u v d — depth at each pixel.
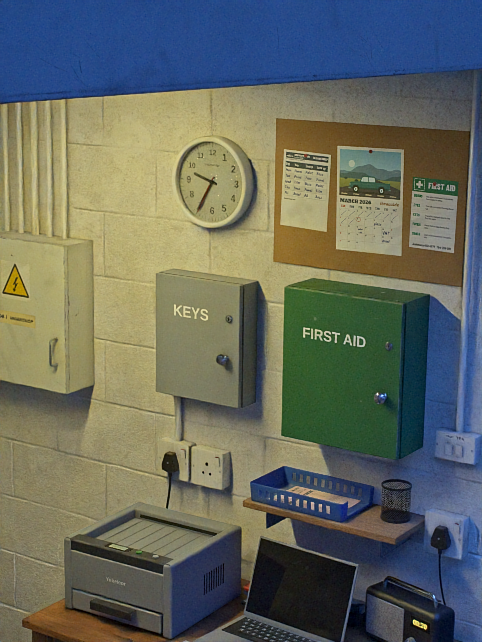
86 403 4.435
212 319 3.976
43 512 4.629
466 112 3.527
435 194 3.609
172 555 3.875
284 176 3.858
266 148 3.883
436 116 3.575
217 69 2.135
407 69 2.643
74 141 4.268
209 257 4.061
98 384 4.391
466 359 3.629
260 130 3.883
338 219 3.785
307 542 4.042
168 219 4.120
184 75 2.068
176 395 4.100
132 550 3.828
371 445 3.680
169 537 4.004
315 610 3.768
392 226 3.696
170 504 4.312
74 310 4.268
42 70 1.814
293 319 3.748
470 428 3.678
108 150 4.200
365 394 3.662
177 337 4.059
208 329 3.990
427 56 2.703
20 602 4.770
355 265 3.782
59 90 1.846
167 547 3.931
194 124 4.006
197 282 3.983
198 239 4.071
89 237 4.304
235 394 3.977
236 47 2.169
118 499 4.431
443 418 3.719
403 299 3.599
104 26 1.904
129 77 1.963
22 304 4.326
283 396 3.811
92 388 4.408
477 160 3.532
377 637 3.755
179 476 4.214
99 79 1.910
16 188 4.438
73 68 1.863
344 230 3.781
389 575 3.903
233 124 3.930
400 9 2.588
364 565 3.945
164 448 4.228
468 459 3.650
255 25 2.203
